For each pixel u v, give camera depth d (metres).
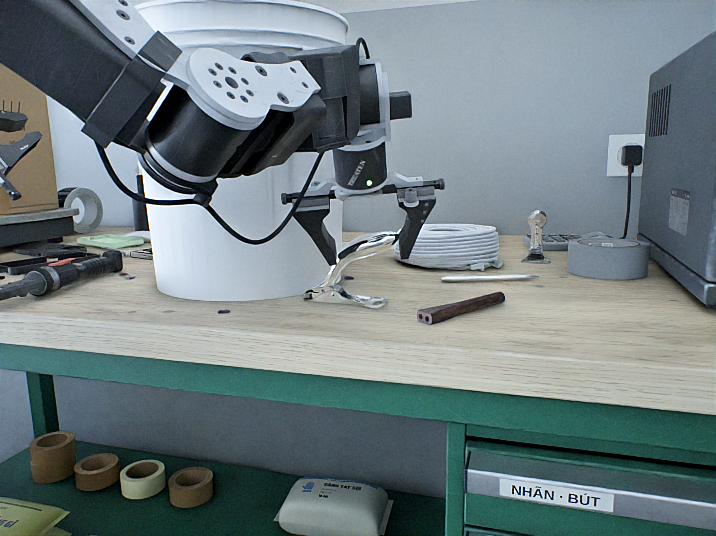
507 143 1.249
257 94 0.379
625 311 0.639
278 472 1.530
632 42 1.143
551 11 1.175
